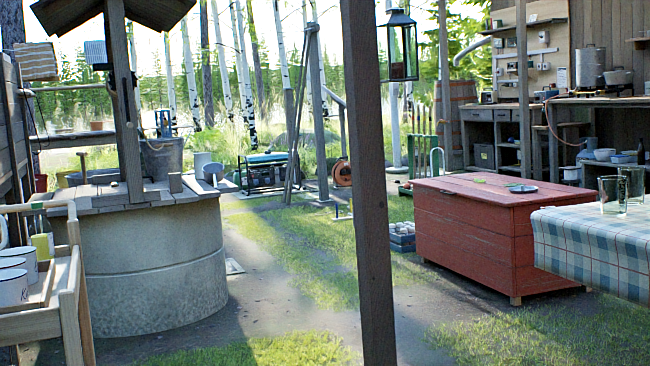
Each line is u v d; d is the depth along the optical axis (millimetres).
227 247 5103
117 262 3250
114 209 3148
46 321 1320
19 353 3182
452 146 8582
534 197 3318
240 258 4726
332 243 4981
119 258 3249
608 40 6536
